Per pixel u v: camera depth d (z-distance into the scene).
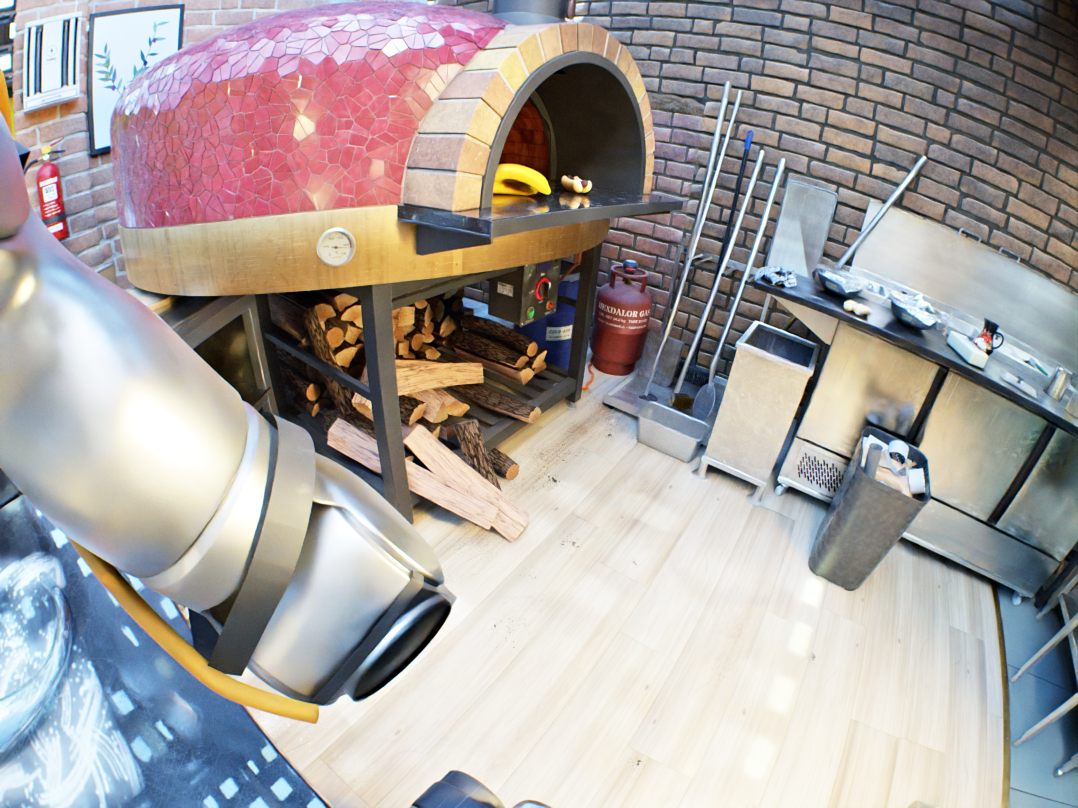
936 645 1.332
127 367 0.075
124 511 0.077
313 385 1.727
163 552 0.088
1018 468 1.298
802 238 2.097
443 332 2.331
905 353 1.431
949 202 1.621
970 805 0.805
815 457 1.897
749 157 2.081
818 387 1.681
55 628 0.276
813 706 1.169
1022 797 0.766
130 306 0.081
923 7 1.203
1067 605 1.206
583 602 1.456
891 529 1.341
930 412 1.454
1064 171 1.175
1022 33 0.974
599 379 2.681
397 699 1.100
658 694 1.206
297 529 0.117
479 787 0.416
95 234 1.462
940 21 1.195
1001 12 0.978
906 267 1.861
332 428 1.498
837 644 1.359
